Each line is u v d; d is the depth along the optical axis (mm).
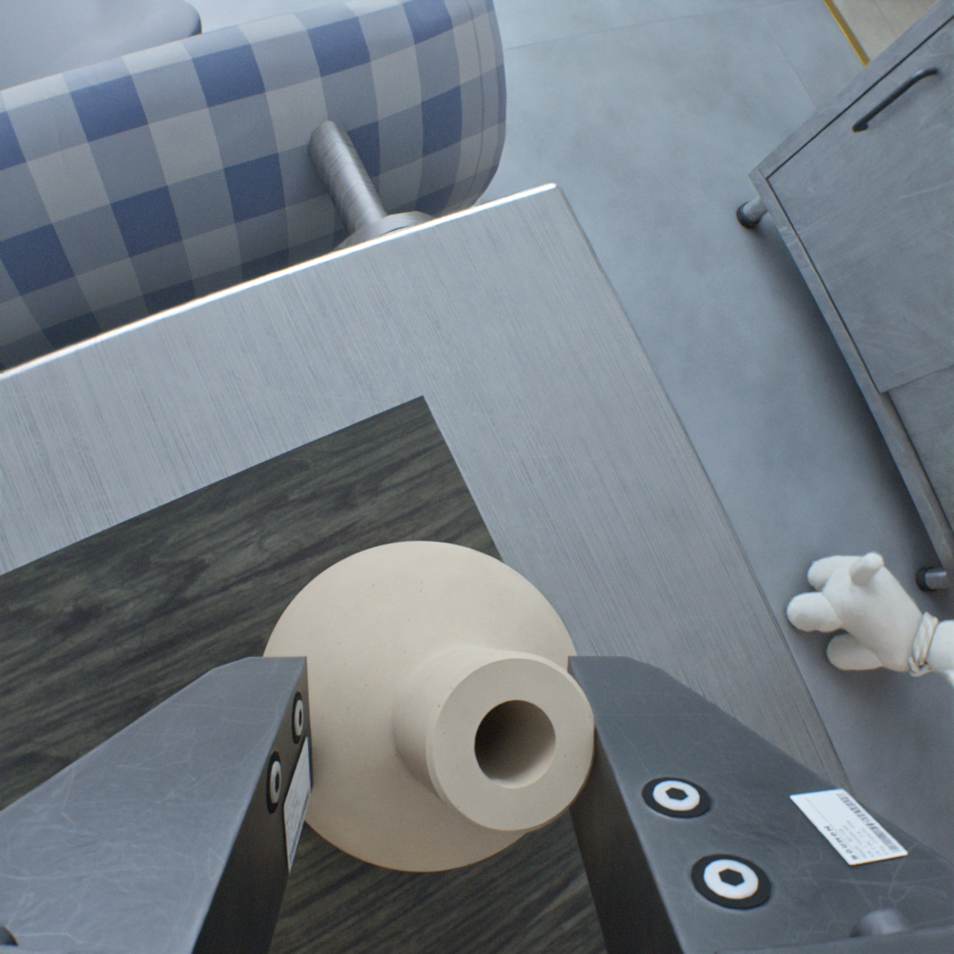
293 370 175
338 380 178
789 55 1545
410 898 159
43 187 178
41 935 61
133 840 76
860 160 1088
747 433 1306
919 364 1147
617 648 185
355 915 155
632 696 111
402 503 175
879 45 1653
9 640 146
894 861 73
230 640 159
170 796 84
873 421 1399
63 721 146
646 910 74
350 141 210
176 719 102
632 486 194
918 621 1131
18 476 154
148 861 73
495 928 162
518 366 192
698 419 1283
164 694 153
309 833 156
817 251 1238
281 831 101
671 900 69
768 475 1302
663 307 1308
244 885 80
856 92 1038
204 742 96
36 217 182
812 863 73
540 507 186
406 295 187
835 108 1082
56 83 175
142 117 181
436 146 241
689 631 191
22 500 153
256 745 96
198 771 90
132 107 180
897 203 1063
